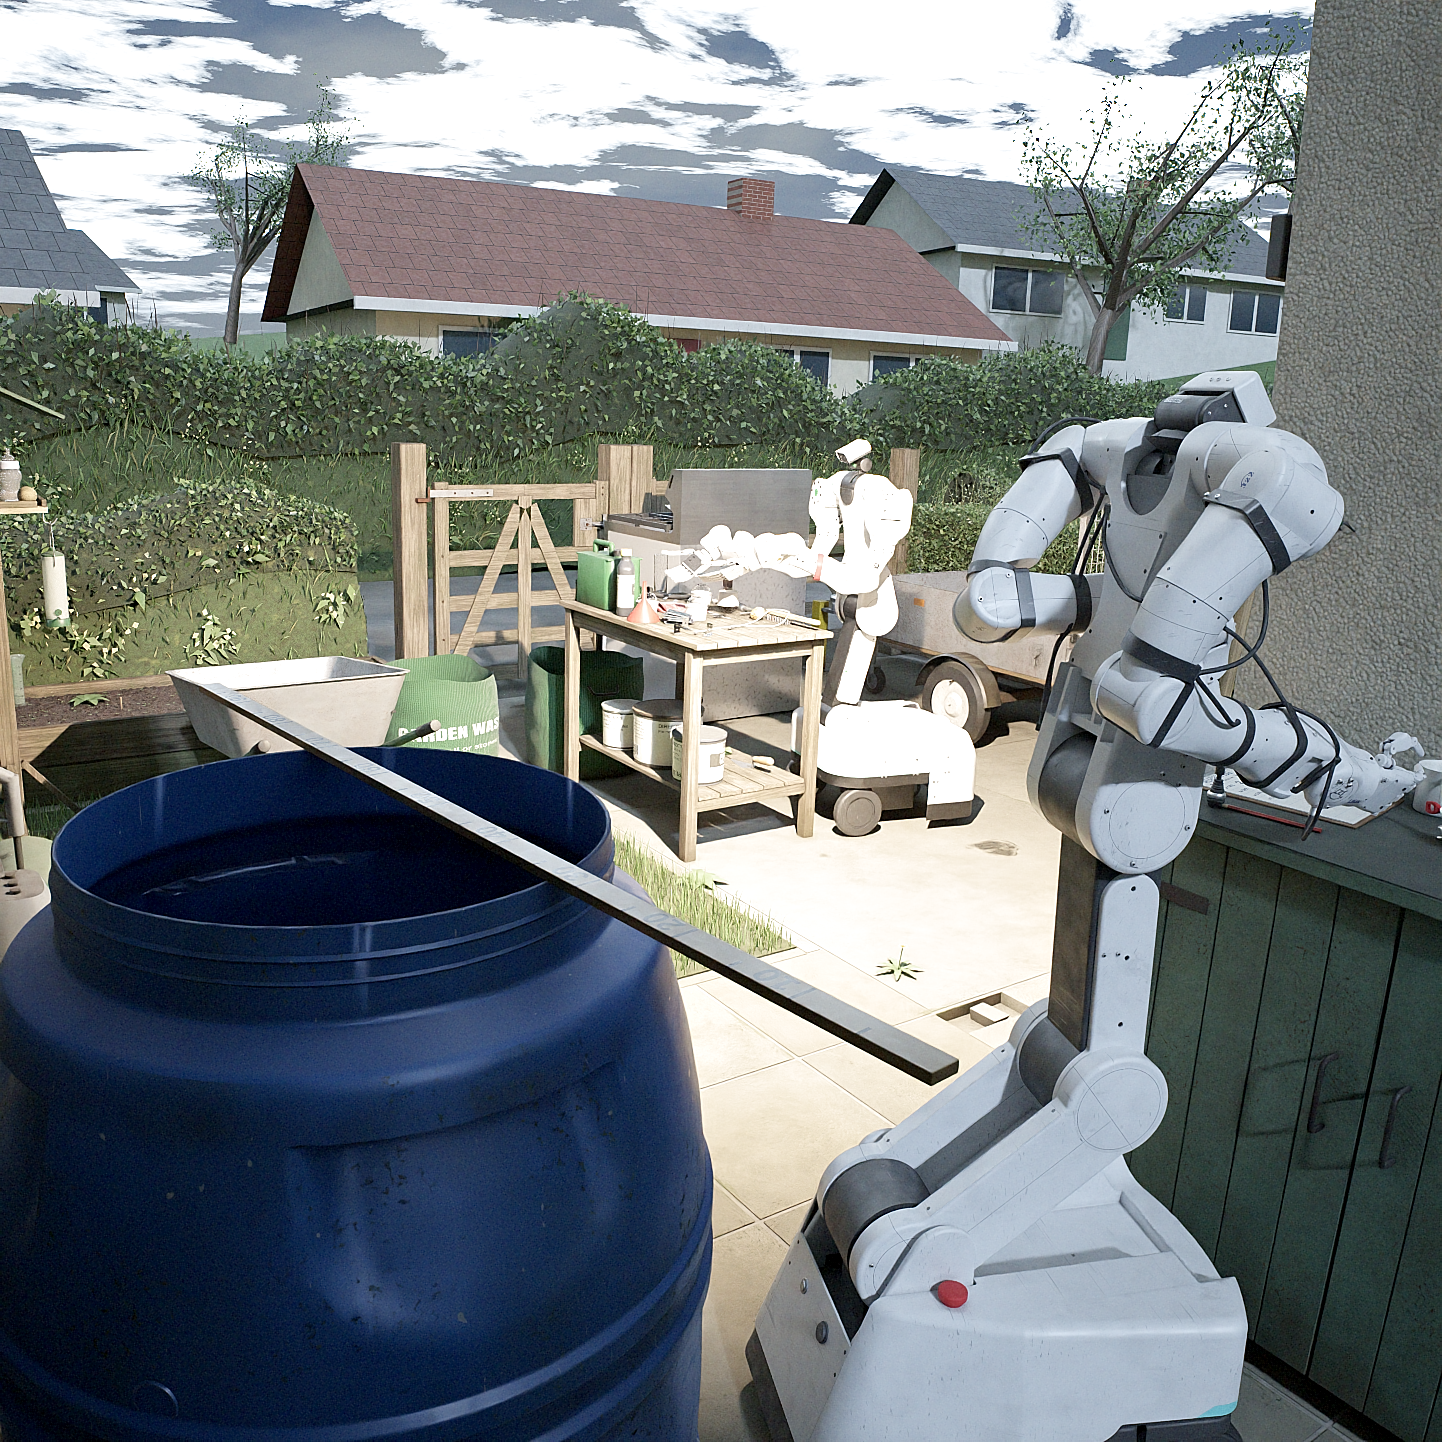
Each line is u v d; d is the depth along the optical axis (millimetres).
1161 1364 1616
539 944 851
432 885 1250
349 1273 759
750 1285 2222
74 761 4579
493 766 1138
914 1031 3168
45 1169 770
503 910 821
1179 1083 2089
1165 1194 2134
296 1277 741
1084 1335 1608
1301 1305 1930
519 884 1225
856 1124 2746
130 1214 744
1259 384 1518
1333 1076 1851
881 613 4546
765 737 5890
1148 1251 1881
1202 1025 2039
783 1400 1797
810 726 4449
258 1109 739
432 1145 792
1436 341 2044
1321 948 1849
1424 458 2084
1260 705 2396
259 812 1125
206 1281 739
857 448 4418
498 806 1147
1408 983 1741
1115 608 1624
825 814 4823
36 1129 822
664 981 951
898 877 4206
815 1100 2836
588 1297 836
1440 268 2023
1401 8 2017
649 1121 889
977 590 1689
